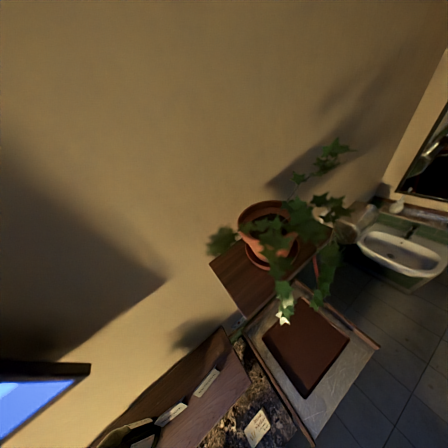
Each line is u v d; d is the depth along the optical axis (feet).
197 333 2.108
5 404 0.723
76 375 0.895
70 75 0.557
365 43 1.327
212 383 1.893
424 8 1.570
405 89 2.219
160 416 1.781
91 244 0.853
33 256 0.736
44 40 0.498
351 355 2.507
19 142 0.562
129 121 0.705
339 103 1.511
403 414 3.636
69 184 0.690
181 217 1.100
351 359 2.475
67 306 0.938
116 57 0.597
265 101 1.047
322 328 2.743
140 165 0.810
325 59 1.166
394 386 3.956
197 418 1.718
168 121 0.789
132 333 1.376
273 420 2.458
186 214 1.112
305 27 0.963
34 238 0.708
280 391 2.335
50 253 0.768
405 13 1.439
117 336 1.290
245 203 1.417
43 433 1.331
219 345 2.162
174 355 2.028
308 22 0.959
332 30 1.083
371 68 1.538
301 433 3.869
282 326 2.945
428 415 3.532
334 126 1.646
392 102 2.177
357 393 4.051
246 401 2.696
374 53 1.456
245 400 2.708
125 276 1.067
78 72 0.564
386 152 3.105
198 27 0.688
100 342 1.216
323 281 0.958
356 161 2.441
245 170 1.232
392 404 3.776
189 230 1.196
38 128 0.571
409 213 3.796
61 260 0.809
